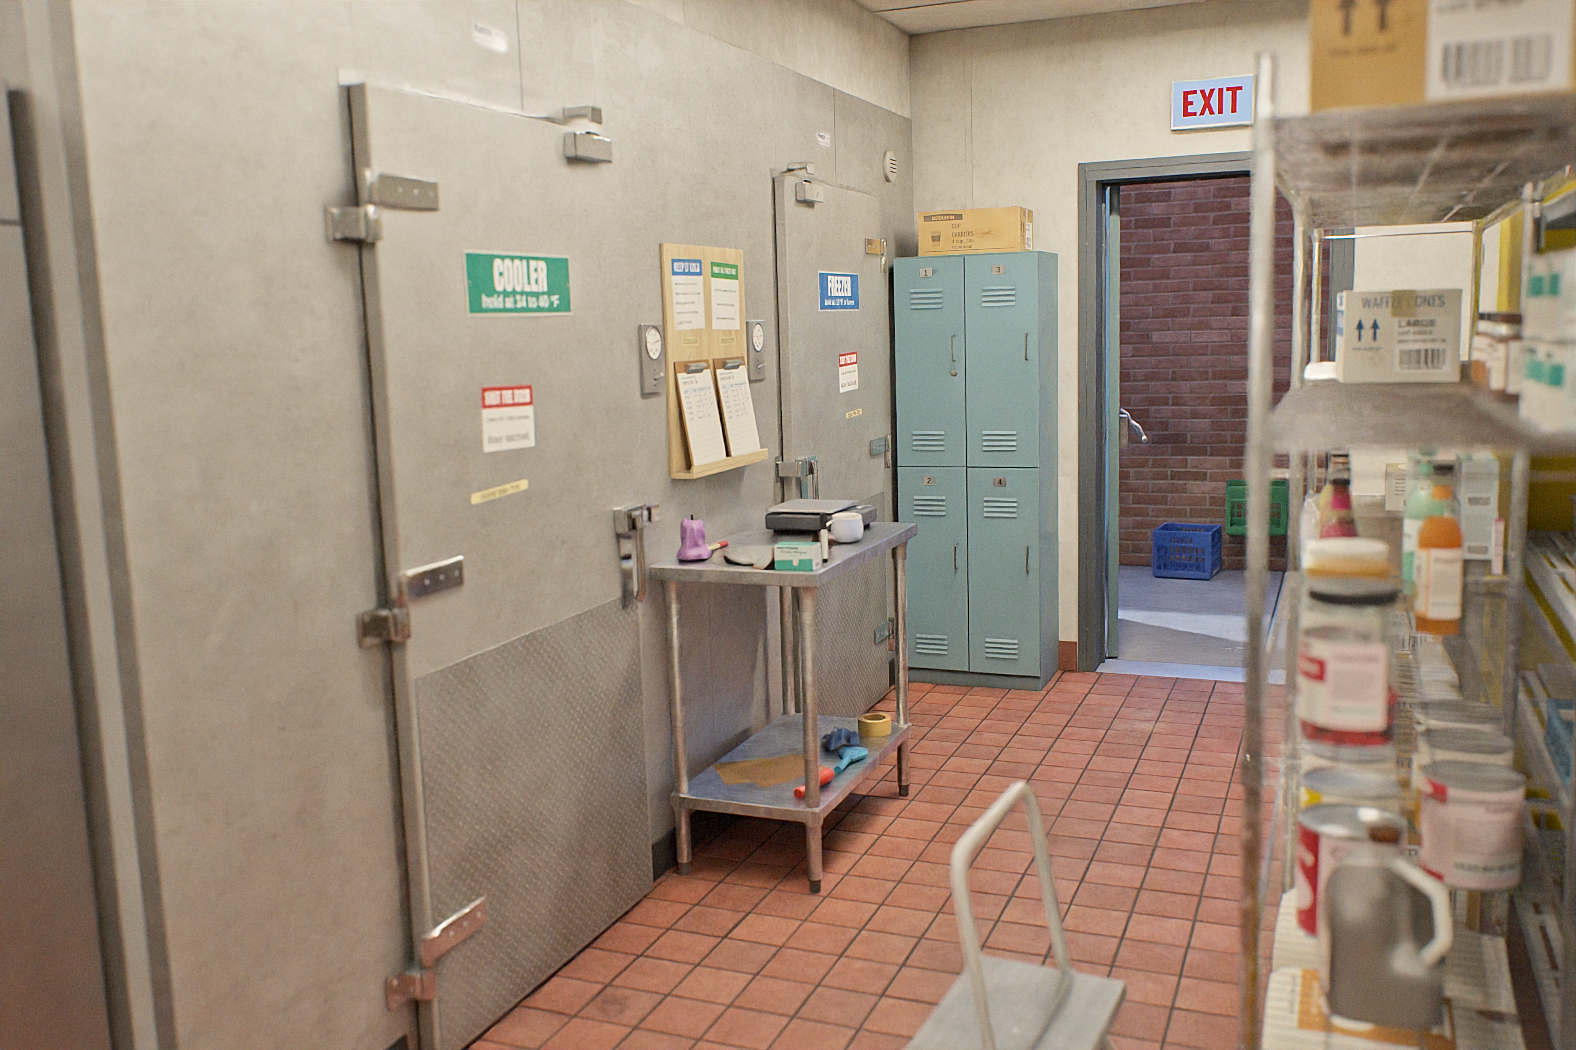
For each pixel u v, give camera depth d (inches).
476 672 117.27
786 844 162.30
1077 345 228.53
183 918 90.56
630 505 139.89
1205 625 267.10
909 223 233.73
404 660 108.86
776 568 143.98
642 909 145.25
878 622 218.03
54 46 81.89
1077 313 227.77
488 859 119.67
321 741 102.37
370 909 108.07
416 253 108.40
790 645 180.19
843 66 202.32
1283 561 318.82
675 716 151.01
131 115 85.03
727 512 168.28
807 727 145.05
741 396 167.84
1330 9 69.11
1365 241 209.71
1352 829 82.91
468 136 114.33
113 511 85.60
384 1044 110.10
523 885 124.92
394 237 105.87
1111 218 232.20
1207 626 266.21
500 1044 118.74
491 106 120.16
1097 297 227.22
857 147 208.45
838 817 170.27
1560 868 120.91
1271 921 137.71
